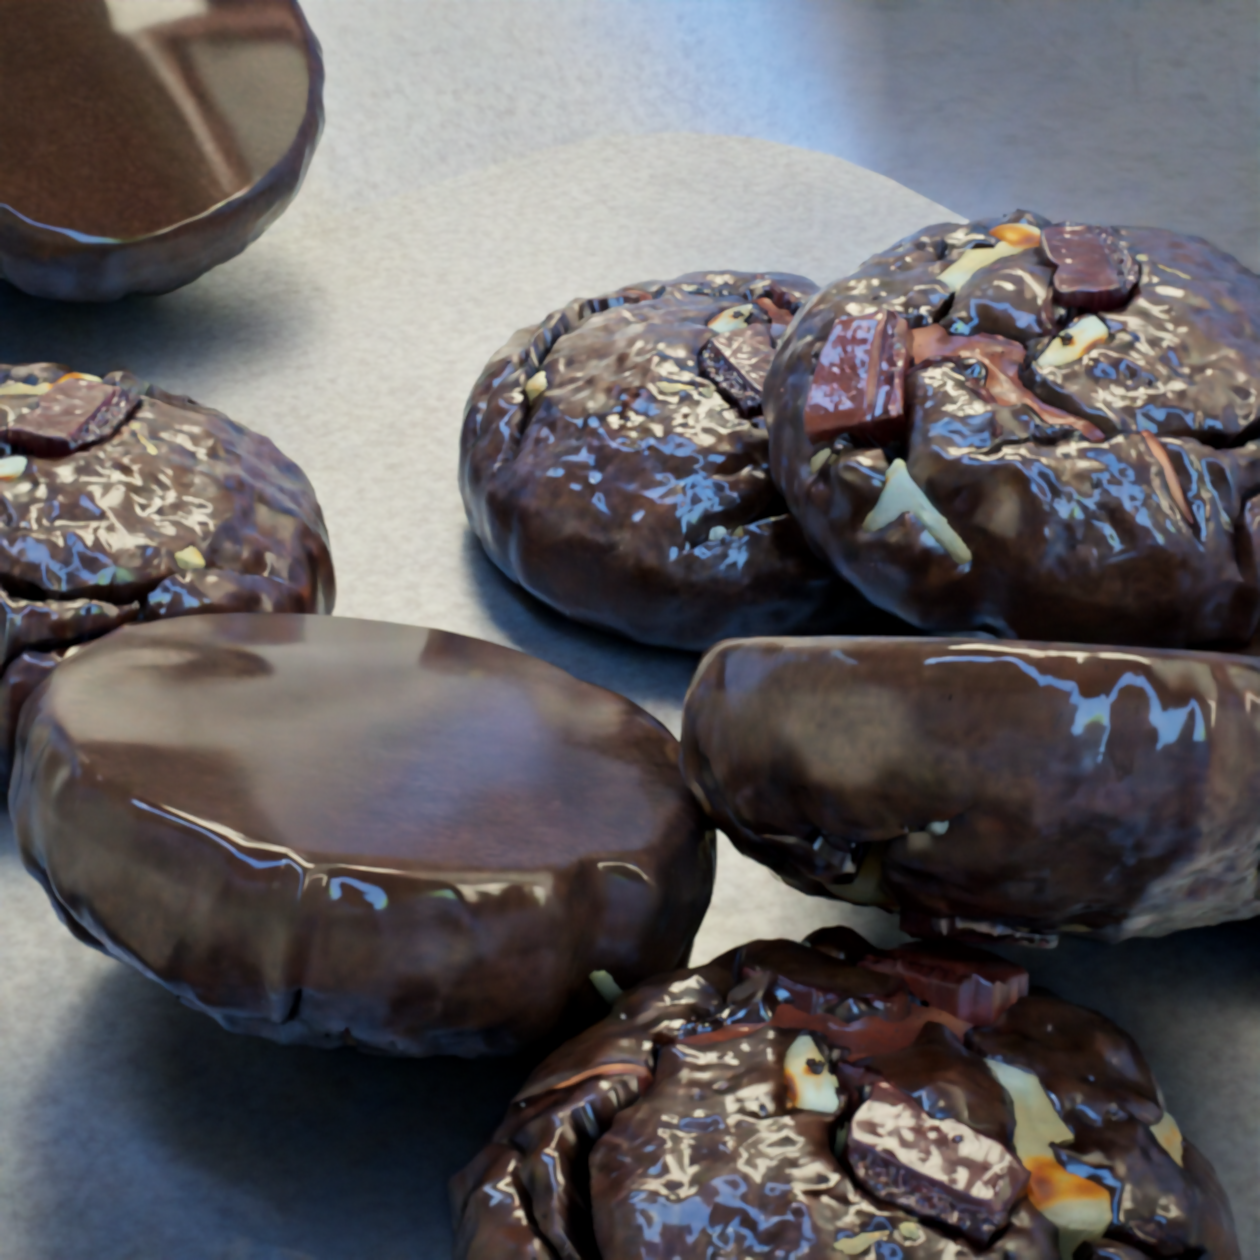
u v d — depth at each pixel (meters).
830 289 0.468
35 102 0.564
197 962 0.354
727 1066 0.352
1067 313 0.452
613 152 0.661
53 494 0.455
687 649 0.484
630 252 0.618
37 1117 0.386
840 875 0.368
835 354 0.451
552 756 0.399
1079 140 0.632
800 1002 0.365
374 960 0.352
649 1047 0.356
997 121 0.646
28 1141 0.382
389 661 0.422
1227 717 0.343
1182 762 0.341
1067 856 0.348
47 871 0.369
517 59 0.672
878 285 0.466
